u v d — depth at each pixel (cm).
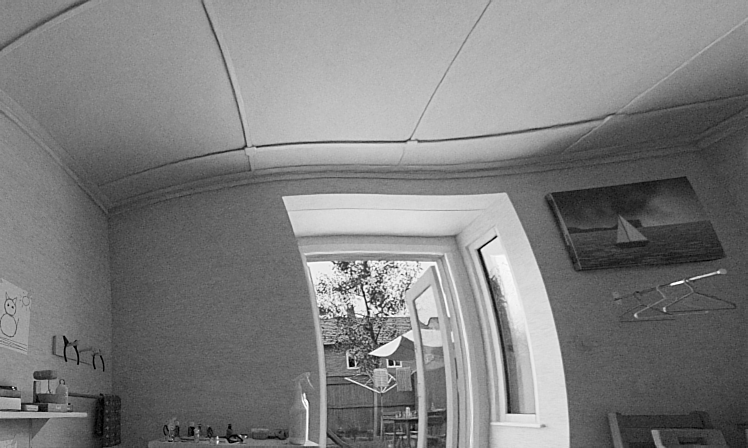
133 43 66.2
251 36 43.7
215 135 111.1
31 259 126.3
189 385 159.4
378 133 52.1
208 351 153.9
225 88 77.7
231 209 145.2
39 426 120.7
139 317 181.1
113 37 64.7
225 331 148.4
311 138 83.4
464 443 64.0
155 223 176.7
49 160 140.8
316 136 80.1
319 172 103.2
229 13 37.5
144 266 180.6
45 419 119.2
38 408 101.9
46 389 132.7
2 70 85.7
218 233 151.0
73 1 47.8
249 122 93.4
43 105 108.8
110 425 160.4
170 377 166.6
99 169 156.5
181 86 85.1
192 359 159.3
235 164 128.6
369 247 118.1
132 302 184.6
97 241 182.3
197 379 156.8
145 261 180.3
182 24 50.1
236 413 142.0
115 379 188.1
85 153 143.4
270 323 132.8
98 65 81.7
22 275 121.3
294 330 124.3
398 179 65.4
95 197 181.7
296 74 51.1
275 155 109.1
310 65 42.8
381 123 46.0
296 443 94.7
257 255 136.8
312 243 151.1
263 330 135.2
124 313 187.5
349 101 47.5
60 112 113.3
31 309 125.6
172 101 96.0
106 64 80.6
